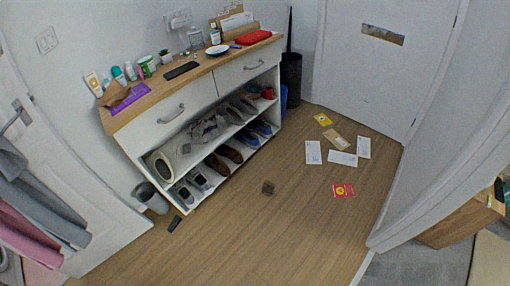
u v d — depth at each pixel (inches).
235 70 33.66
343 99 62.75
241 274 33.52
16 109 9.03
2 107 6.95
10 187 7.78
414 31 35.61
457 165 14.76
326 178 49.81
